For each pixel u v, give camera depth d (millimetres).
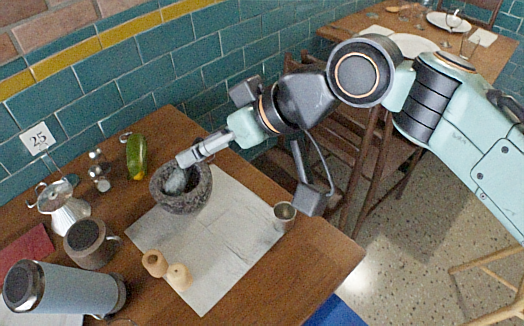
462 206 1581
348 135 1327
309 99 229
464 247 1416
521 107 142
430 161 1817
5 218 750
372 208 1368
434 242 1452
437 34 1381
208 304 592
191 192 683
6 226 731
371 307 1267
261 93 273
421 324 1193
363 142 927
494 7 1604
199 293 609
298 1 1237
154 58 929
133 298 603
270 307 585
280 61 1368
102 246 629
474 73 169
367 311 1257
